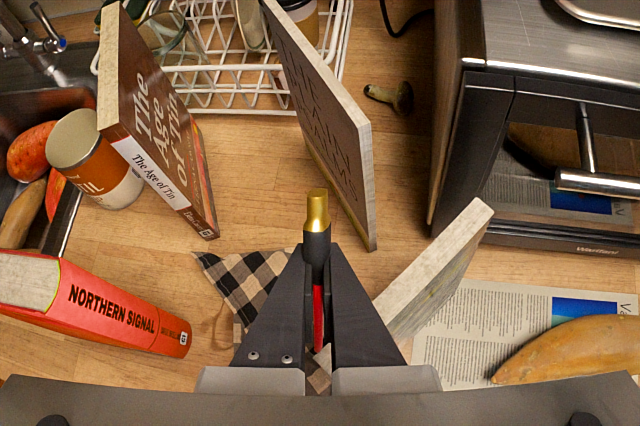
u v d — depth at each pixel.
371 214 0.367
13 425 0.063
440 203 0.352
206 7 0.641
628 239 0.352
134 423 0.067
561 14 0.224
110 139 0.301
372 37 0.559
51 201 0.656
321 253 0.141
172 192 0.384
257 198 0.498
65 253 0.518
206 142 0.539
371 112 0.514
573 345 0.336
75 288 0.268
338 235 0.465
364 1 0.588
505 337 0.395
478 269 0.426
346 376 0.089
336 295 0.124
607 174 0.201
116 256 0.503
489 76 0.220
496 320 0.402
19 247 0.714
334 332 0.109
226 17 0.623
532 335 0.390
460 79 0.235
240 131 0.536
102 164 0.451
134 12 0.623
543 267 0.413
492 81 0.219
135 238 0.507
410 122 0.501
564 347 0.339
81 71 0.639
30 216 0.719
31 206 0.720
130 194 0.512
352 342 0.105
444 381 0.391
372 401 0.071
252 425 0.067
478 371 0.388
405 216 0.460
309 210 0.139
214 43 0.605
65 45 0.608
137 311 0.346
